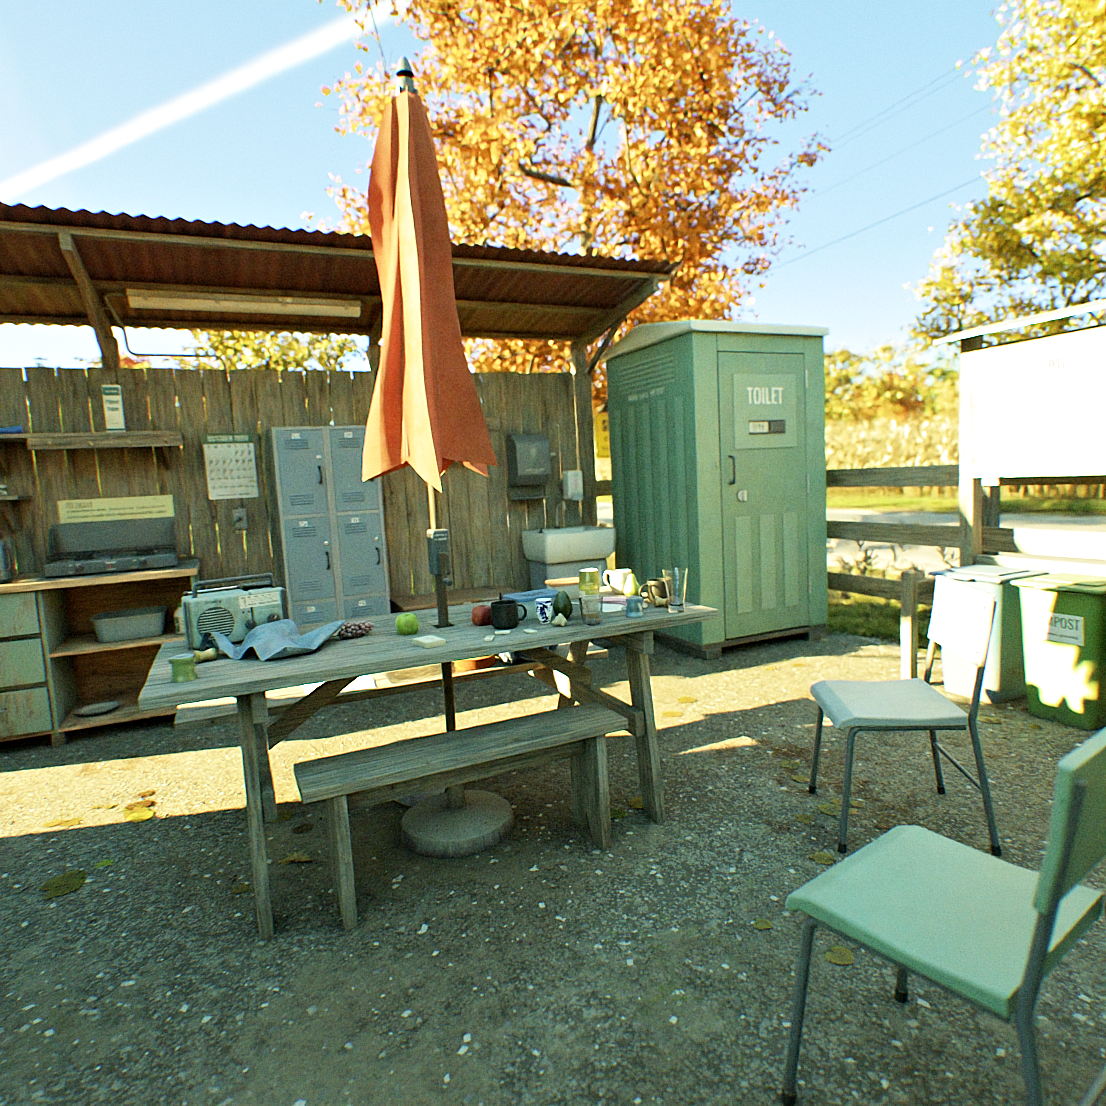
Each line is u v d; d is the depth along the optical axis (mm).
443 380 2353
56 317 4101
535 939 1947
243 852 2501
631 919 2011
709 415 4528
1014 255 15400
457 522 5092
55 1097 1513
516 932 1981
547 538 4856
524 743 2233
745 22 11249
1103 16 12341
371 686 2937
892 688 2540
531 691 4204
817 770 2919
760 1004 1669
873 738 3223
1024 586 3412
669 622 2462
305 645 2291
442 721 3760
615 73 7360
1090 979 1692
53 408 4053
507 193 10291
